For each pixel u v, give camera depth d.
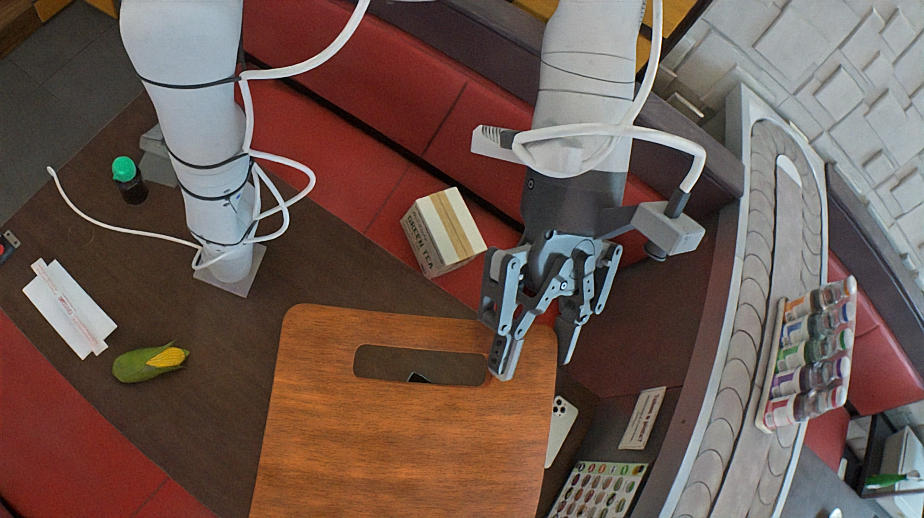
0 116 2.128
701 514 0.369
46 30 2.405
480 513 0.267
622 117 0.246
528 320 0.282
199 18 0.310
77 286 0.965
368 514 0.281
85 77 2.218
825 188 0.605
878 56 0.403
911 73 0.315
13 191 1.920
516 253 0.280
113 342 0.902
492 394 0.302
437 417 0.303
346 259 0.969
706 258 0.683
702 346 0.549
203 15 0.309
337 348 0.334
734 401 0.452
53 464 1.000
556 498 0.673
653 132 0.191
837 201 0.581
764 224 0.602
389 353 0.861
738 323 0.520
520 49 0.862
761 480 0.354
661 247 0.200
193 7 0.305
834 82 0.556
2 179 1.952
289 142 1.447
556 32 0.272
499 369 0.291
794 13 0.590
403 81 1.126
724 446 0.418
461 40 0.957
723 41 0.807
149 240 1.014
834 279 0.625
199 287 0.956
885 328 0.443
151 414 0.826
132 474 0.988
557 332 0.315
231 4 0.326
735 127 0.751
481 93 0.984
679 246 0.191
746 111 0.739
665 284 0.790
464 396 0.305
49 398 1.088
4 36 2.249
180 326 0.915
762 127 0.718
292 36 1.299
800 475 0.464
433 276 1.180
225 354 0.882
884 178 0.476
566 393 0.773
